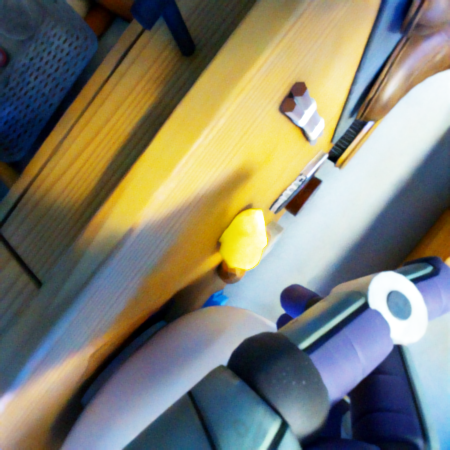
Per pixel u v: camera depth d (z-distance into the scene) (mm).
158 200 107
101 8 693
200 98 106
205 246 207
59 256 150
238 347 58
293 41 109
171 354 171
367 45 196
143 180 108
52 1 514
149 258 136
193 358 165
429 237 423
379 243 465
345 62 186
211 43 143
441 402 411
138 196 108
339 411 97
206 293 373
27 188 165
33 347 111
